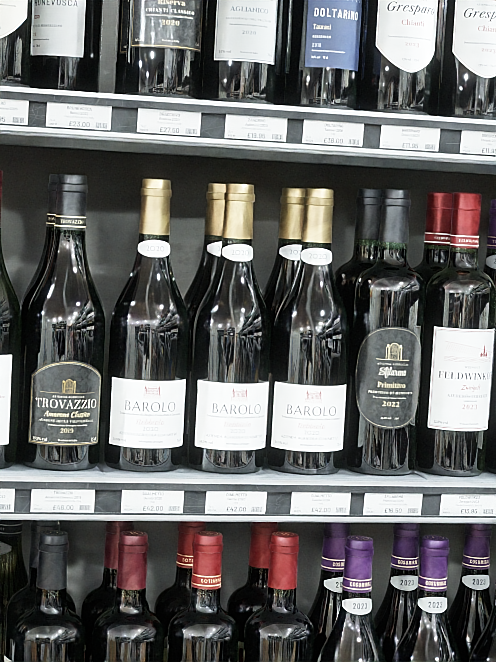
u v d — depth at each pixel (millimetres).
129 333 1588
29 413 1584
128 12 1585
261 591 1750
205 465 1617
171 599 1725
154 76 1561
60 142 1886
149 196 1599
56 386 1569
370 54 1629
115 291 1950
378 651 1684
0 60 1526
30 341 1581
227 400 1606
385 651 1787
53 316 1566
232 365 1603
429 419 1678
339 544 1769
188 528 1729
